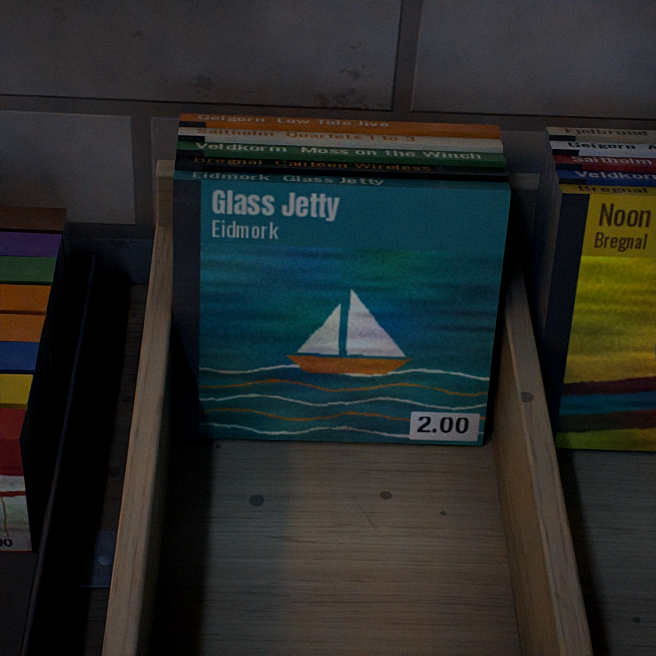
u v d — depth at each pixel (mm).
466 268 622
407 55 674
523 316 639
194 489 637
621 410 656
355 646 579
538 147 710
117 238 744
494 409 661
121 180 720
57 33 665
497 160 623
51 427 655
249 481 642
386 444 663
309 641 580
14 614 591
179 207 606
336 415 653
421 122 646
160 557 604
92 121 697
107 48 670
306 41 669
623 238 617
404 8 658
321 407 651
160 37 667
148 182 721
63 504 607
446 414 655
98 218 736
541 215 651
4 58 673
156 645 575
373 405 651
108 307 743
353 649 578
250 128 634
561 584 528
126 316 738
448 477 650
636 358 644
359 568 609
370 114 696
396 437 659
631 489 651
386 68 679
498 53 674
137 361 713
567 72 682
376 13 660
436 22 663
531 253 672
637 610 601
